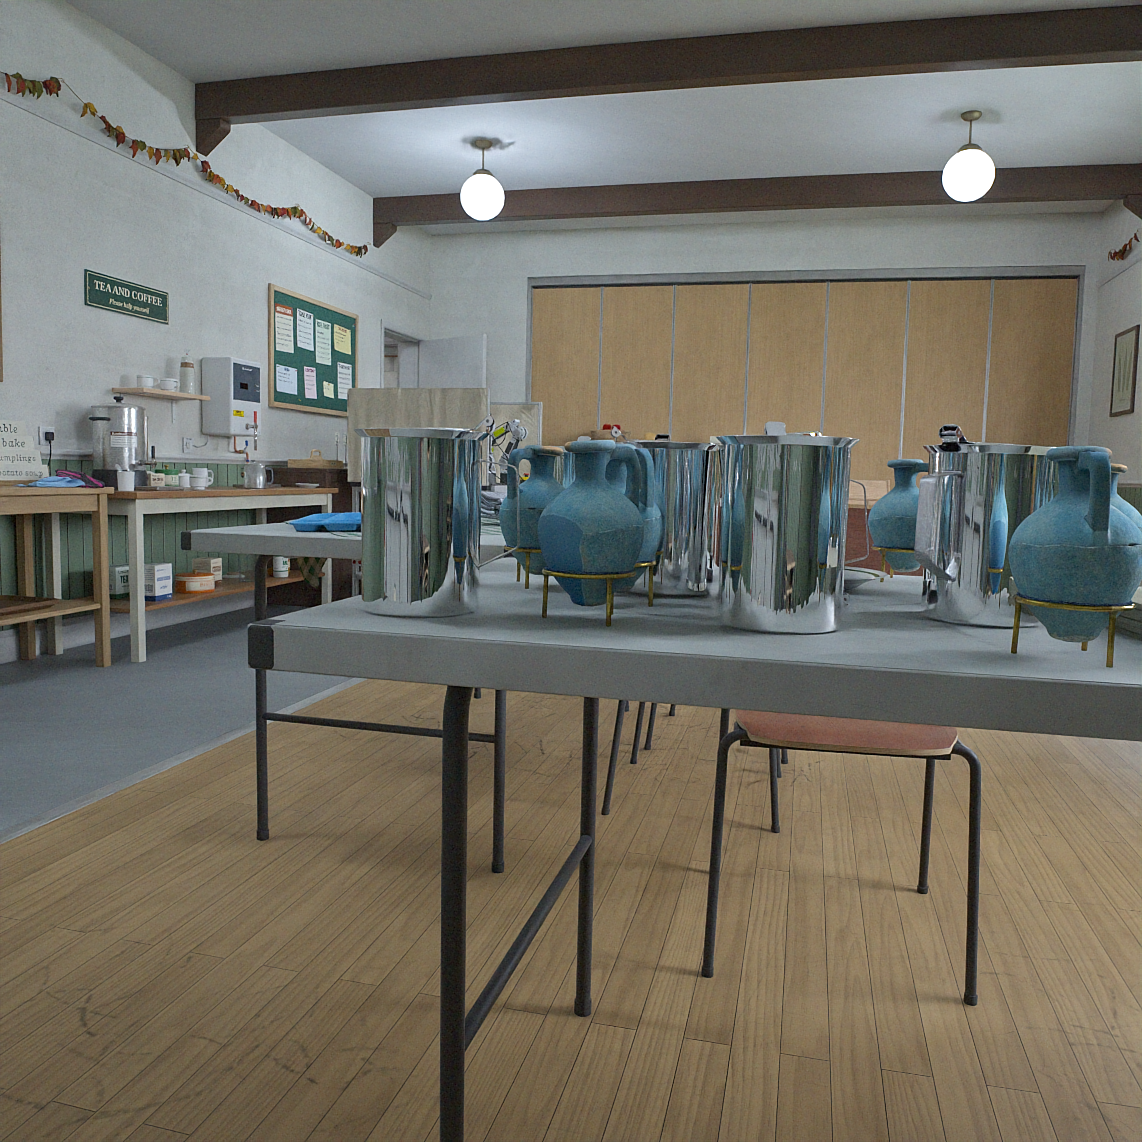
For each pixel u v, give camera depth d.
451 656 0.791
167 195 4.921
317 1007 1.509
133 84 4.623
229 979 1.583
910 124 5.429
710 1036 1.459
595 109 5.354
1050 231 7.107
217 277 5.379
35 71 4.030
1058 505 0.743
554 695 3.708
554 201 6.860
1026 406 7.301
